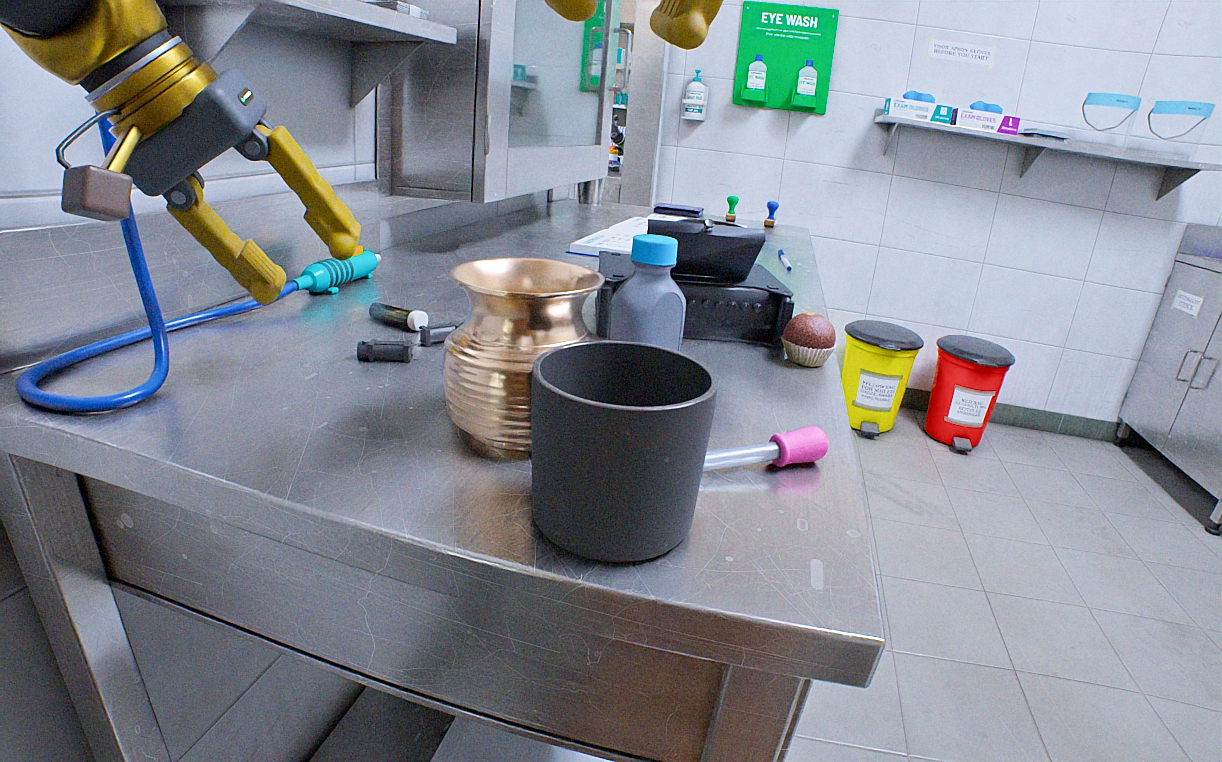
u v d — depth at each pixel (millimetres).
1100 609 1551
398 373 470
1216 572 1738
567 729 376
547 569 280
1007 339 2598
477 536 298
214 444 346
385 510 309
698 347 585
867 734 1173
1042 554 1787
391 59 708
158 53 309
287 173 374
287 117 643
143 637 553
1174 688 1305
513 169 902
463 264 387
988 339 2620
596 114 1284
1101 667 1354
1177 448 2141
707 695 339
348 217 411
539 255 904
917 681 1309
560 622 285
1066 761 1116
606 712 362
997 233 2471
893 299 2668
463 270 382
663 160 2707
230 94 332
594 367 332
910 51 2326
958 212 2484
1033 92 2260
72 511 415
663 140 2678
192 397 398
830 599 274
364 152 790
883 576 1667
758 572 290
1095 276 2421
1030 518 1981
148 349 466
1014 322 2568
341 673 410
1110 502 2107
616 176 2733
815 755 1124
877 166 2506
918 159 2457
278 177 650
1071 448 2530
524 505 326
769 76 2476
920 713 1224
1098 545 1843
